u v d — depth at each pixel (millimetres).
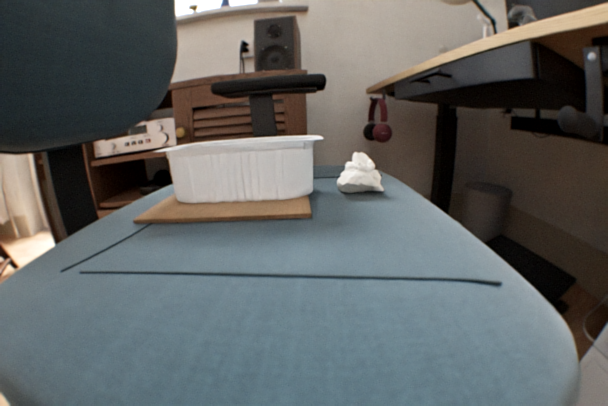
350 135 1143
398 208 235
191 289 113
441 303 97
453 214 1310
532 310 83
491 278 115
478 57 336
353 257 147
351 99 1088
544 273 579
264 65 773
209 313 95
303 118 669
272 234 184
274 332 86
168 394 53
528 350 59
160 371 61
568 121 139
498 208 869
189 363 67
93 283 106
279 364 70
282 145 232
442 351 70
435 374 61
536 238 868
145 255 148
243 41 891
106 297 96
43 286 90
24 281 89
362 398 56
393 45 1012
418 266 132
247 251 157
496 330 74
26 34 92
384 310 97
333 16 952
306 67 1027
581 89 235
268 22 721
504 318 80
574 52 186
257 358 73
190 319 90
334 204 249
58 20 125
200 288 114
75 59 174
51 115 165
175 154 230
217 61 981
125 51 256
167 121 688
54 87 157
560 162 716
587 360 185
